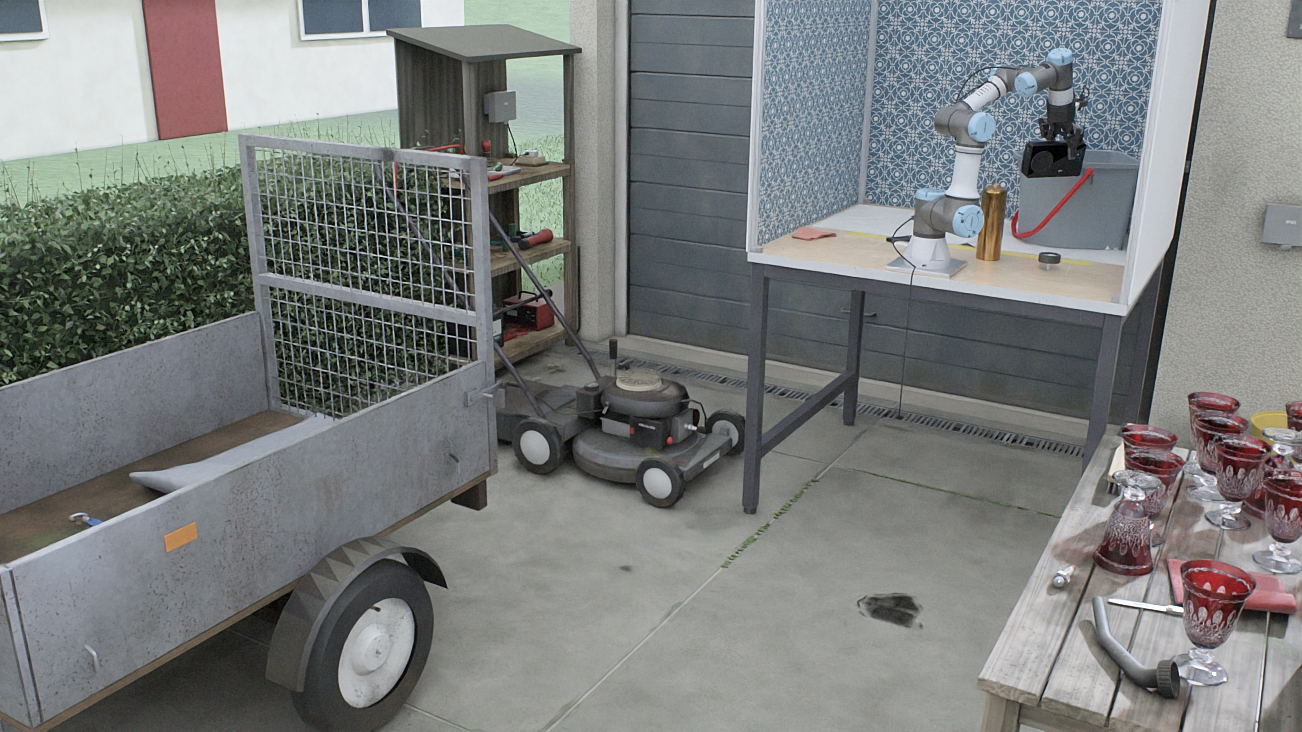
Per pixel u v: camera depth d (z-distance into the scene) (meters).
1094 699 1.373
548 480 3.754
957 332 4.470
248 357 3.153
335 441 2.360
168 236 3.310
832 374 4.793
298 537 2.314
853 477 3.803
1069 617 1.554
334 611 2.297
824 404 3.927
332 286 3.001
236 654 2.759
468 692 2.627
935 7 3.699
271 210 3.633
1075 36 3.505
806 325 4.805
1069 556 1.722
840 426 4.241
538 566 3.201
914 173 3.894
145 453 2.908
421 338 4.430
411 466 2.592
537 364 4.887
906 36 3.775
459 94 4.679
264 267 3.134
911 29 3.760
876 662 2.762
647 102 4.894
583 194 4.997
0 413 2.543
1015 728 1.457
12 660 1.808
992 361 4.430
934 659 2.775
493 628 2.890
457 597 3.033
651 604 3.012
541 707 2.576
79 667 1.906
